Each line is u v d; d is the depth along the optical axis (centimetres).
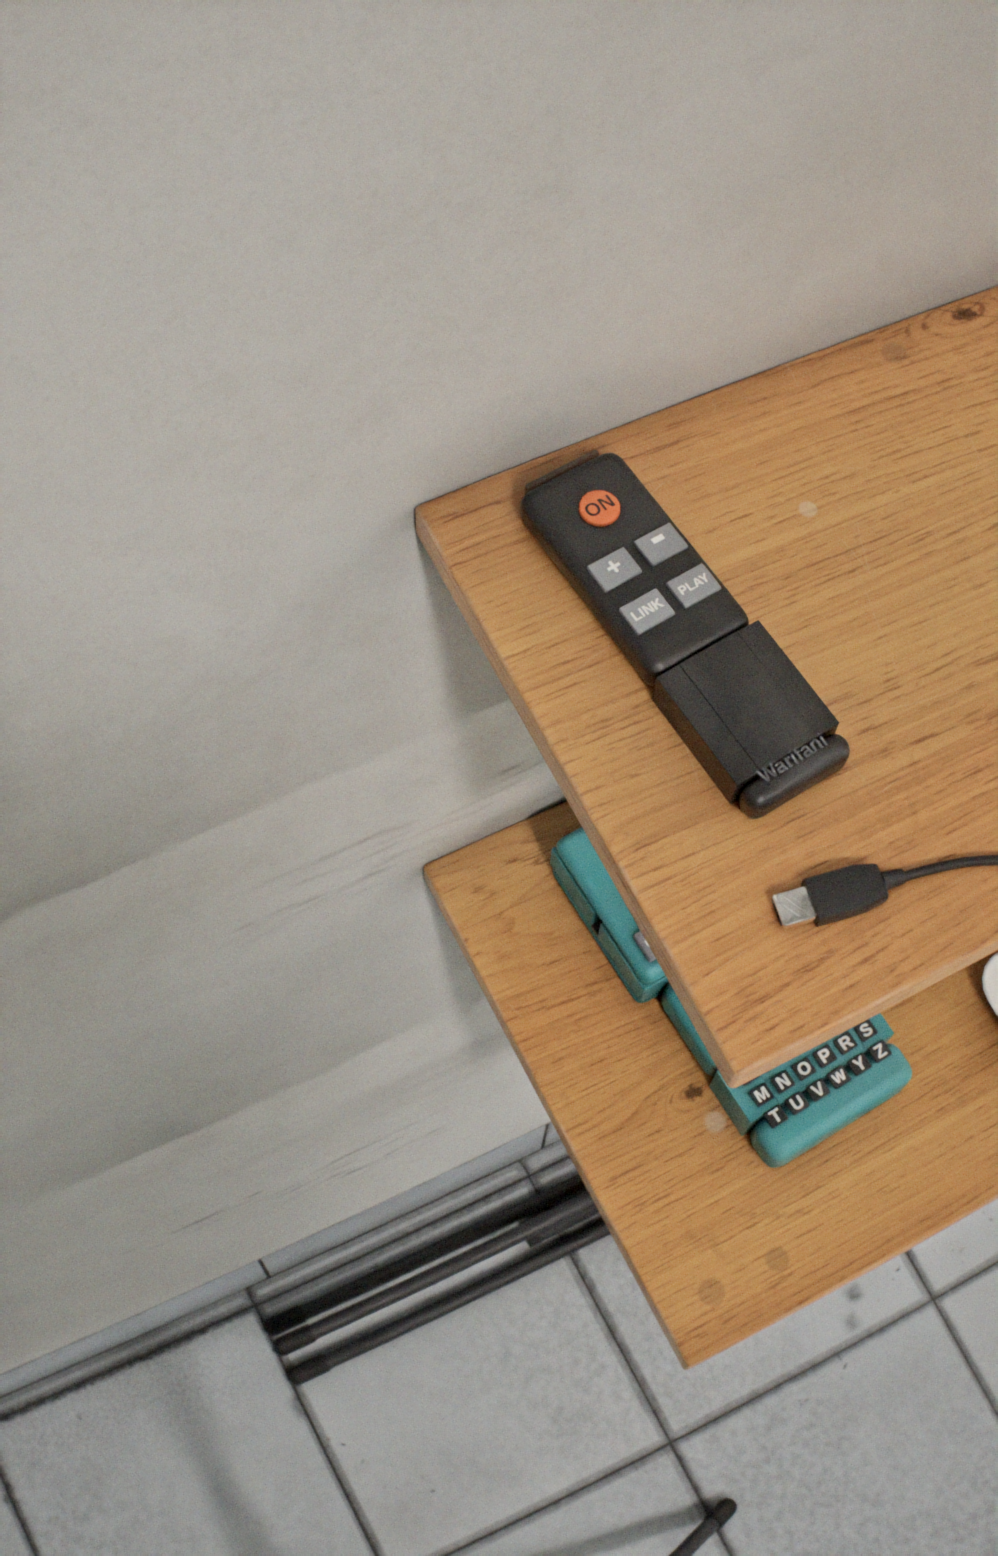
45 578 58.3
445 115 48.5
